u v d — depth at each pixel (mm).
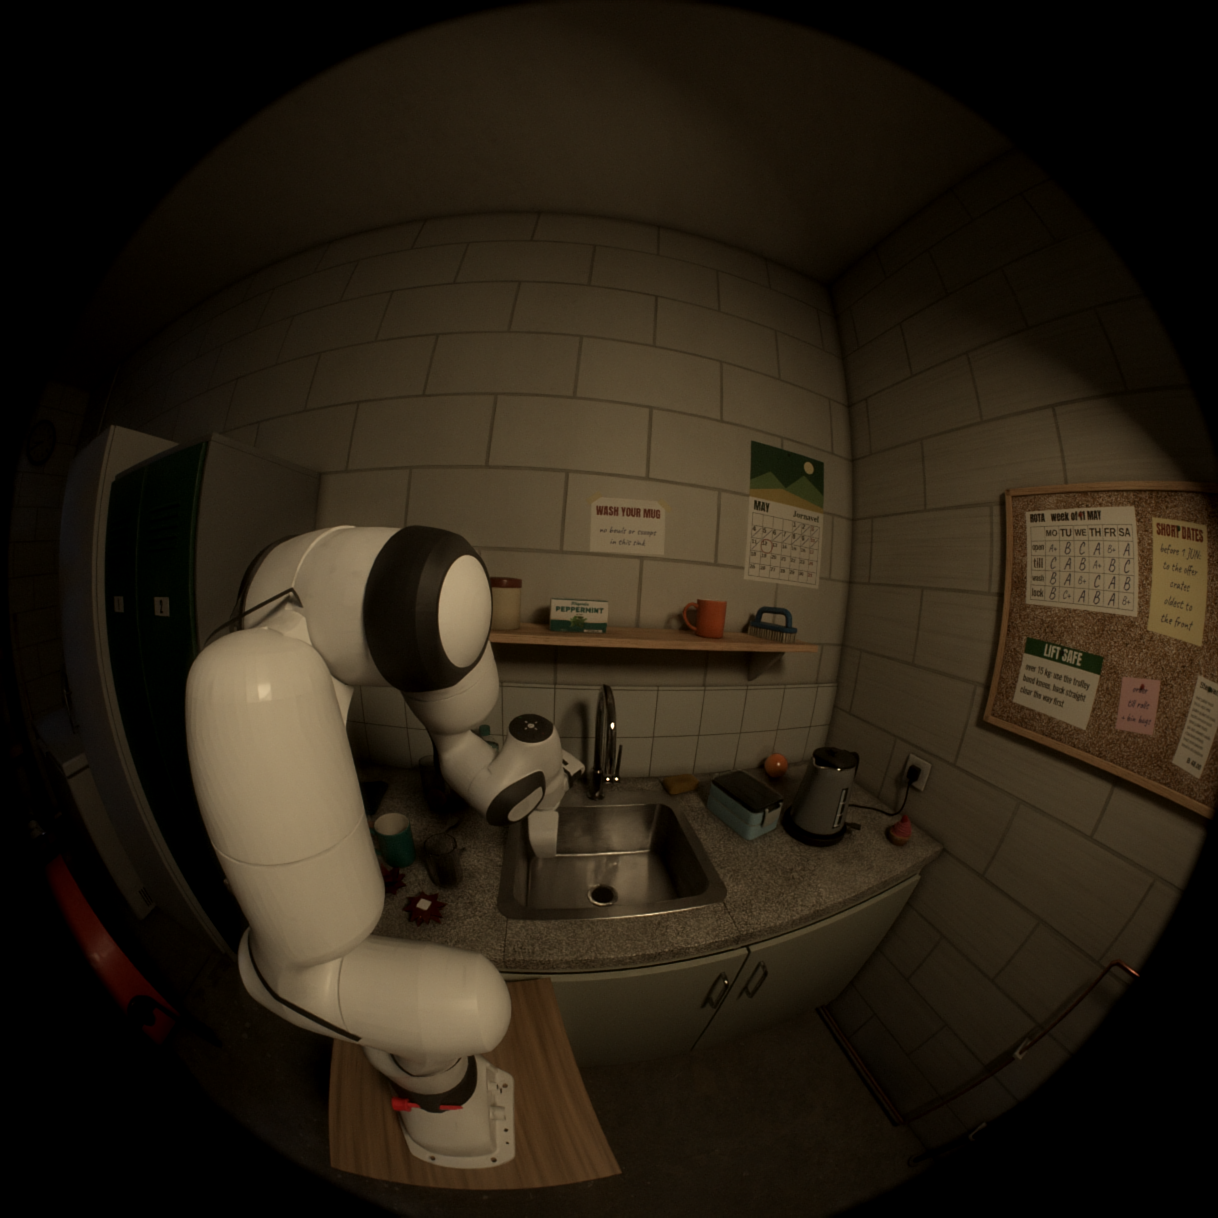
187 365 529
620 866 865
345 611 159
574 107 289
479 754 504
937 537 739
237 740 97
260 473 539
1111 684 236
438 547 178
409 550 169
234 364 622
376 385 786
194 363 543
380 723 919
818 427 1024
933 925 523
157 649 364
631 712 1037
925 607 791
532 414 885
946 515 700
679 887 758
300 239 501
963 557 657
